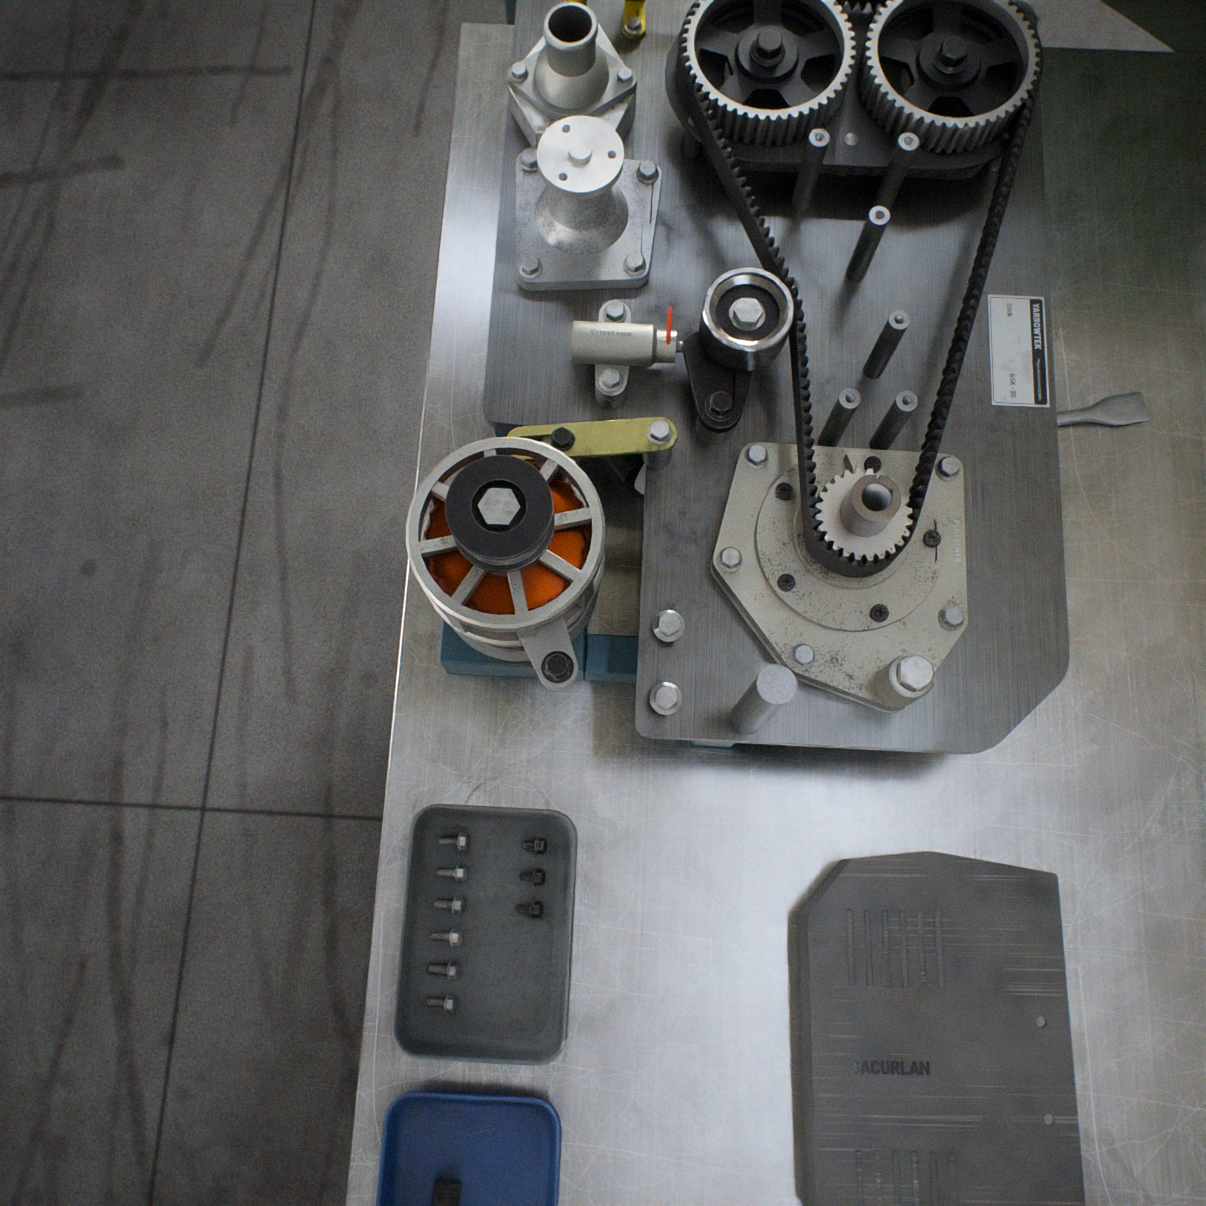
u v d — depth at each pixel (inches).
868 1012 28.52
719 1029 29.88
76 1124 60.44
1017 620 28.45
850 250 31.10
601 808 31.34
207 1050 61.39
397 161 75.51
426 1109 29.22
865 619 27.43
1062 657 28.21
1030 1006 28.56
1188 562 33.15
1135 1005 30.04
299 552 68.60
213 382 71.44
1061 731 31.89
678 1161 29.06
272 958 62.61
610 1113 29.35
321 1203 59.48
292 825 64.46
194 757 65.44
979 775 31.58
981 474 29.45
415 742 31.80
